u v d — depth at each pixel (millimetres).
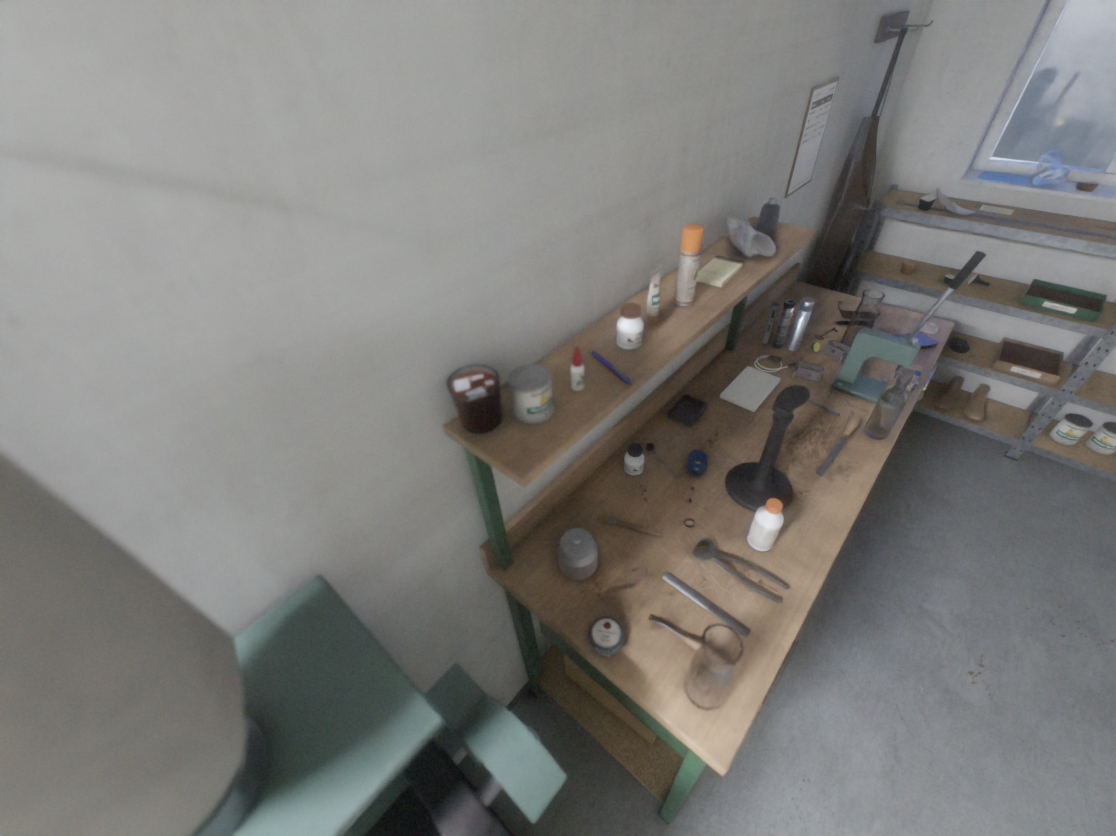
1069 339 2303
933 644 1817
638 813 1488
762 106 1250
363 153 554
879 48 1750
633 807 1500
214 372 532
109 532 519
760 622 1012
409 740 569
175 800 388
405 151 590
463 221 697
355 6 489
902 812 1460
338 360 639
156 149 422
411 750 562
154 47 396
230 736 434
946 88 2123
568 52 713
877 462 1324
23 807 289
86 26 365
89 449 476
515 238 788
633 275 1116
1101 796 1466
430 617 1070
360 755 560
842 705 1680
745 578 1087
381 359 690
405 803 873
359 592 860
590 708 1550
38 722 282
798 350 1735
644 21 804
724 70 1046
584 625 1025
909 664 1769
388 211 606
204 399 535
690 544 1160
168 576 588
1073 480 2353
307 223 540
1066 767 1522
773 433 1128
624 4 756
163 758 364
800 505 1229
